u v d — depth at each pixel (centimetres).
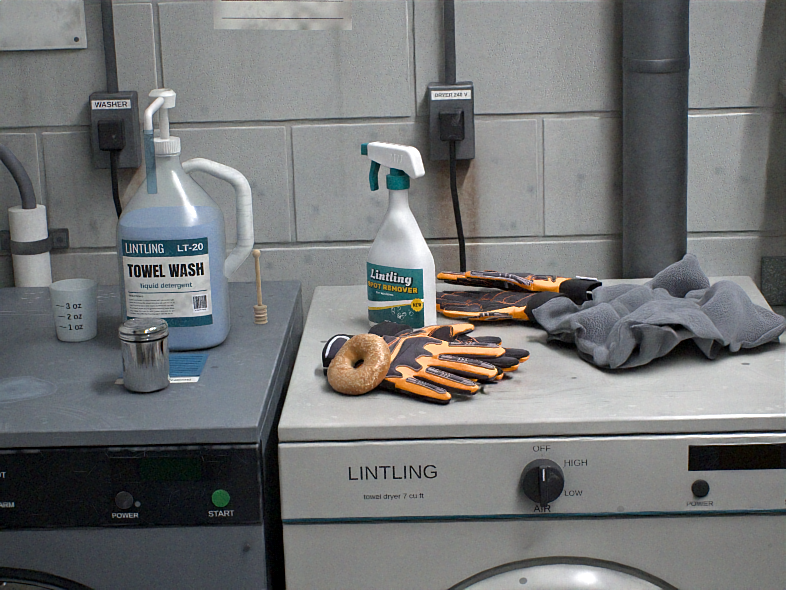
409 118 291.1
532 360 243.2
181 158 293.4
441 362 231.9
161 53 288.9
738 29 285.6
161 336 233.2
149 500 223.5
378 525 224.0
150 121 237.2
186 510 223.7
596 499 221.9
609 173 292.2
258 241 296.7
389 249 254.7
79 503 223.8
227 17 286.9
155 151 250.3
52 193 295.5
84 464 222.4
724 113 289.5
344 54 288.2
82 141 293.0
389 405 226.7
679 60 276.6
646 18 274.7
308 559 225.4
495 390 231.2
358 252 296.8
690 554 224.0
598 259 296.0
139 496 223.4
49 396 234.7
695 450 219.9
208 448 221.5
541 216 294.8
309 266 297.6
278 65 288.9
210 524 224.9
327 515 223.4
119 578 226.8
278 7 286.3
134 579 226.8
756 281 296.4
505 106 289.7
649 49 275.7
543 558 225.0
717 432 220.2
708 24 285.5
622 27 285.9
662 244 283.6
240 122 291.9
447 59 285.0
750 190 292.4
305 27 287.0
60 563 226.4
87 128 292.8
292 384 236.3
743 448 219.6
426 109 290.2
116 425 222.6
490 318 259.5
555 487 219.5
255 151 292.7
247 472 222.2
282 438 221.1
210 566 226.0
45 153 293.7
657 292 252.2
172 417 224.9
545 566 223.6
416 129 291.1
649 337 233.5
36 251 290.9
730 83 287.9
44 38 287.8
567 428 219.8
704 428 219.4
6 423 224.7
